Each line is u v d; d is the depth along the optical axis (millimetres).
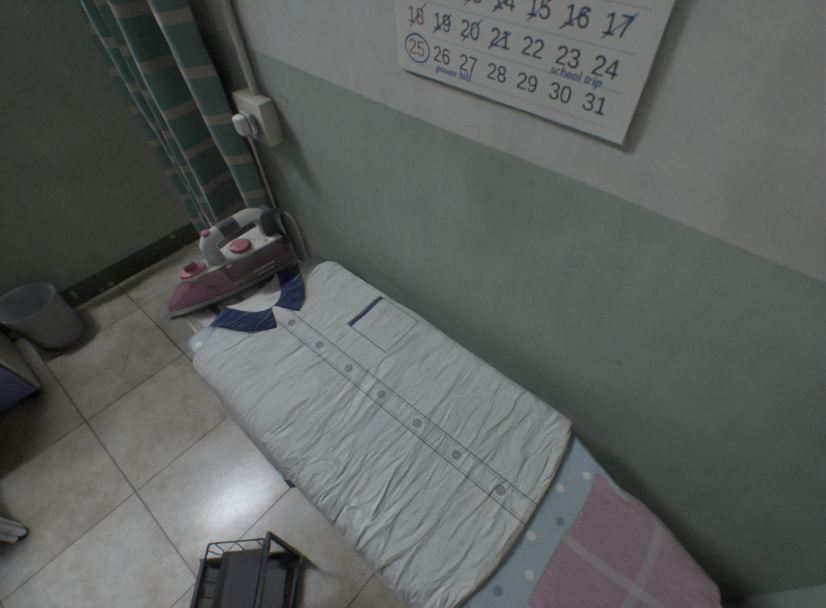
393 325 806
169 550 1310
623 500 607
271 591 1220
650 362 560
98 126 1677
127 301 1970
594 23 359
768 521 597
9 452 1507
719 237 405
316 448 652
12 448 1517
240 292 873
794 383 445
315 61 634
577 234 512
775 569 651
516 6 392
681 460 640
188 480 1447
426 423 678
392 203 727
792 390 452
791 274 383
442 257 728
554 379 730
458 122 527
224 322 802
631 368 591
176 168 1100
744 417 515
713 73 332
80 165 1694
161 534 1339
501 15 406
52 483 1438
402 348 773
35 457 1496
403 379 731
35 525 1354
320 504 617
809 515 541
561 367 696
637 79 364
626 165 421
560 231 526
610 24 352
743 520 631
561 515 595
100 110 1657
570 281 566
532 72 421
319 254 1077
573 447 658
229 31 734
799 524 562
